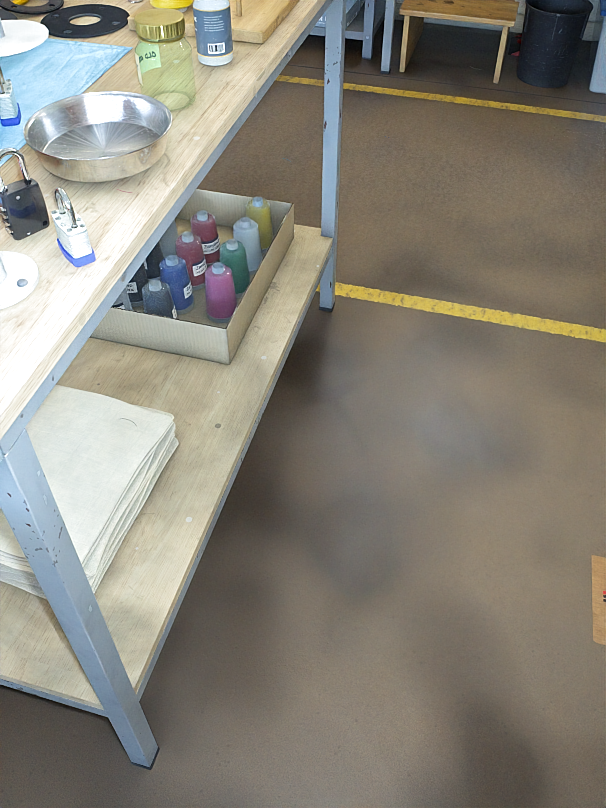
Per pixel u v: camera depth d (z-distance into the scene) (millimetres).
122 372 1393
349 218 2148
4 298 615
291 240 1676
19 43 559
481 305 1879
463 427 1595
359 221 2138
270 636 1266
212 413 1322
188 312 1507
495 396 1659
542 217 2158
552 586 1333
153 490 1205
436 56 2961
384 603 1310
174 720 1168
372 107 2642
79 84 912
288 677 1217
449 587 1332
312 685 1208
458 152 2420
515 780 1107
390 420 1608
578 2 2694
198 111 863
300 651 1248
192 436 1285
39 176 762
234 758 1129
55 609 763
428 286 1931
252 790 1097
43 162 736
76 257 649
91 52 981
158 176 761
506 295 1907
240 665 1231
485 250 2043
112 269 656
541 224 2133
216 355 1397
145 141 788
